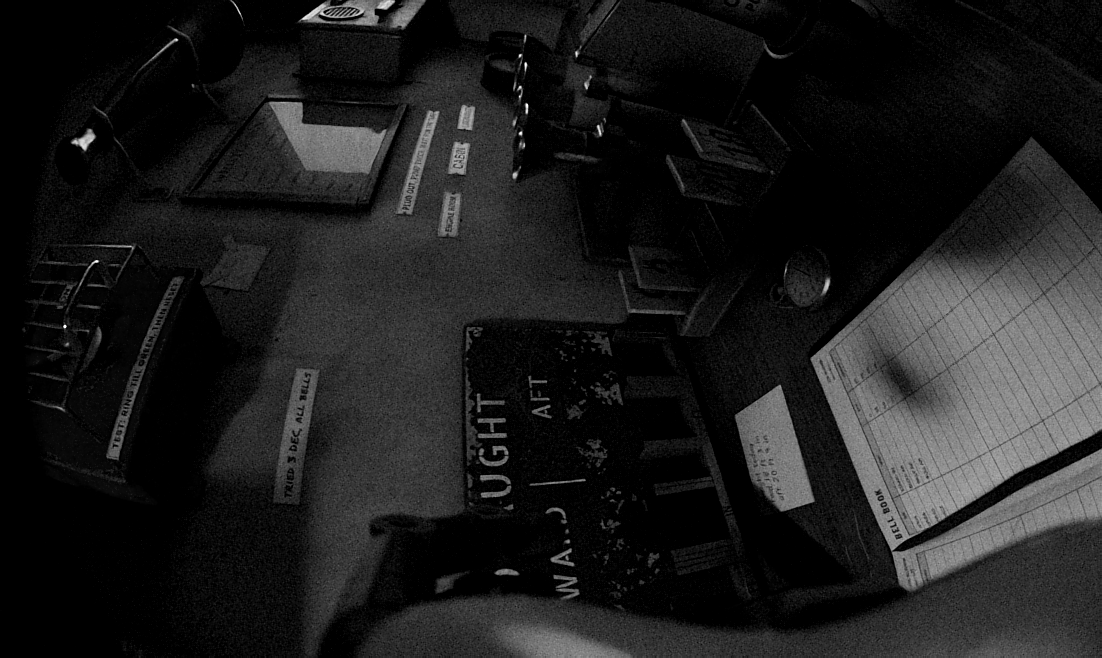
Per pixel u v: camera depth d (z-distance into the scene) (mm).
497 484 342
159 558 186
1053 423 167
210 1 414
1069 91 161
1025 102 185
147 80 325
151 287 241
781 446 363
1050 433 167
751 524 392
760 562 374
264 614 211
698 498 399
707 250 436
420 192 556
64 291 183
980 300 207
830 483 310
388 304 430
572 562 322
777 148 328
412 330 422
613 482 381
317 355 362
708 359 481
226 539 229
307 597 236
